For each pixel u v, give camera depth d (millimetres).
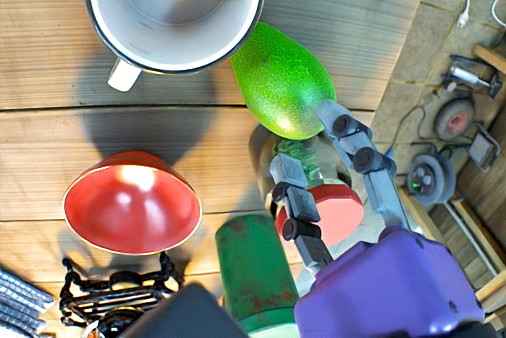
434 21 1139
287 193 178
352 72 286
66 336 548
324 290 116
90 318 367
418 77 1325
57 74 219
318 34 253
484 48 1214
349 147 147
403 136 1569
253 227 381
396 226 113
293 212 171
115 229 291
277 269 345
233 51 164
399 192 1864
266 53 204
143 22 196
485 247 1637
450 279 95
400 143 1602
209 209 370
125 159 226
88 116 251
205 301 57
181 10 211
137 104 258
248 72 210
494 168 1663
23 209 300
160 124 276
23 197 289
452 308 81
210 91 267
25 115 232
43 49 203
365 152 136
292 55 203
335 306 109
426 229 1637
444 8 1105
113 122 262
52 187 291
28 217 310
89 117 252
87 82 231
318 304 116
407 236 100
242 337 57
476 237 1790
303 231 162
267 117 215
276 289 324
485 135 1570
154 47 176
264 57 204
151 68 160
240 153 322
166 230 304
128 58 153
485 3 1116
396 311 89
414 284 88
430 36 1186
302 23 243
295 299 328
